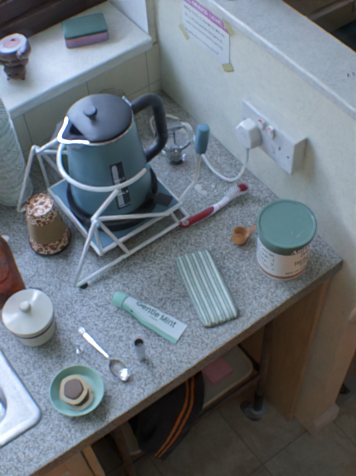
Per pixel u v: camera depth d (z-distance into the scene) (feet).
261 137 4.182
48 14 4.833
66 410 3.758
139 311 4.080
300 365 5.586
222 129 4.804
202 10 4.166
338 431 6.529
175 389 5.411
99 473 4.343
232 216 4.537
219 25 4.095
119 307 4.172
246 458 6.423
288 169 4.108
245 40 3.954
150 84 5.170
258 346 6.203
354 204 3.892
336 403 6.704
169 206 4.414
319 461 6.362
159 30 4.809
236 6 3.918
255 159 4.626
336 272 4.377
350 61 3.598
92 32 4.707
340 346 5.028
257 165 4.646
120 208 4.205
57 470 3.955
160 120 4.226
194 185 4.705
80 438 3.691
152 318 4.073
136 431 5.299
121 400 3.816
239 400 6.782
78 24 4.768
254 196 4.627
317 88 3.546
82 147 3.857
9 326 3.890
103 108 3.923
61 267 4.361
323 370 5.479
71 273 4.331
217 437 6.564
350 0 5.519
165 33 4.757
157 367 3.928
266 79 3.990
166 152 4.895
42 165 4.371
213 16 4.097
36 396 3.848
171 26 4.627
